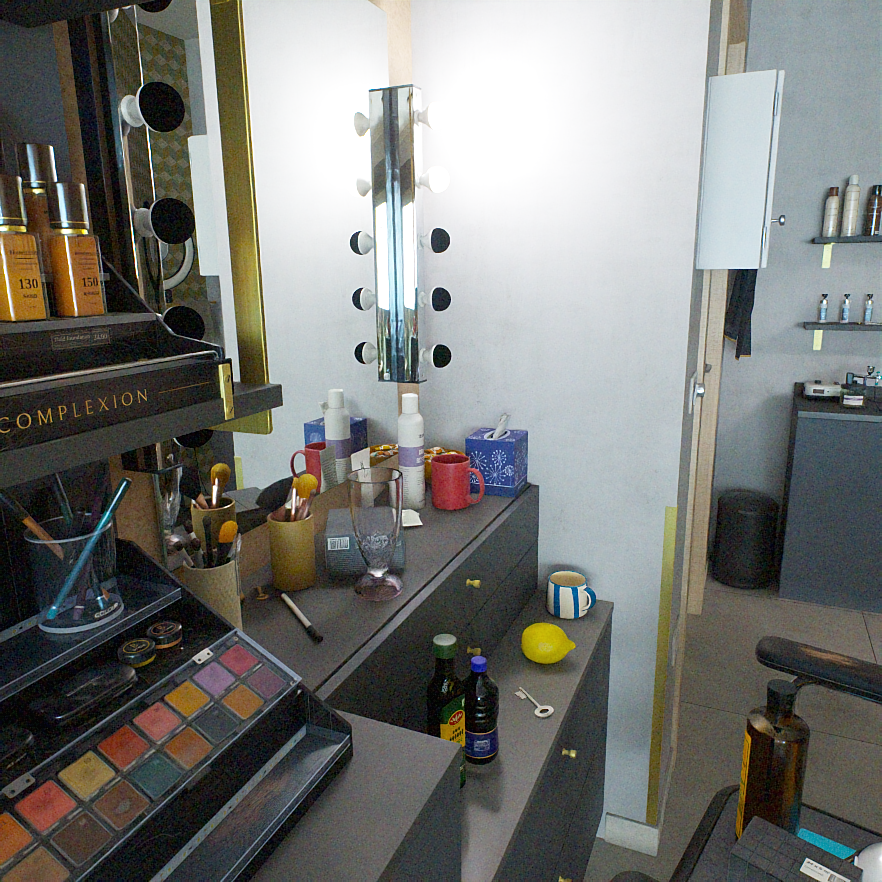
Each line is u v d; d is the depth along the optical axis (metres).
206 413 0.599
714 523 3.371
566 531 1.601
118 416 0.518
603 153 1.393
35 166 0.601
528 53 1.409
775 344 3.095
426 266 1.599
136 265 0.810
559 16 1.371
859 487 2.722
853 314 2.951
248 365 0.695
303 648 0.916
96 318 0.587
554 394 1.542
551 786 1.149
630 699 1.628
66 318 0.584
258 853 0.575
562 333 1.505
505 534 1.393
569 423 1.542
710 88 1.351
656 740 1.622
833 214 2.815
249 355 0.692
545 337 1.522
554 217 1.459
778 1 2.820
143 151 0.805
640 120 1.353
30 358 0.538
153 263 0.832
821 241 2.788
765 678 2.401
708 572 3.234
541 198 1.461
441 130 1.516
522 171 1.465
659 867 1.653
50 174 0.610
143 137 0.804
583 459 1.547
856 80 2.773
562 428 1.551
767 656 1.195
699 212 1.412
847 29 2.750
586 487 1.559
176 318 0.803
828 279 2.960
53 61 0.743
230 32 0.623
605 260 1.436
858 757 2.011
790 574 2.896
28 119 0.723
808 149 2.888
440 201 1.551
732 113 1.344
